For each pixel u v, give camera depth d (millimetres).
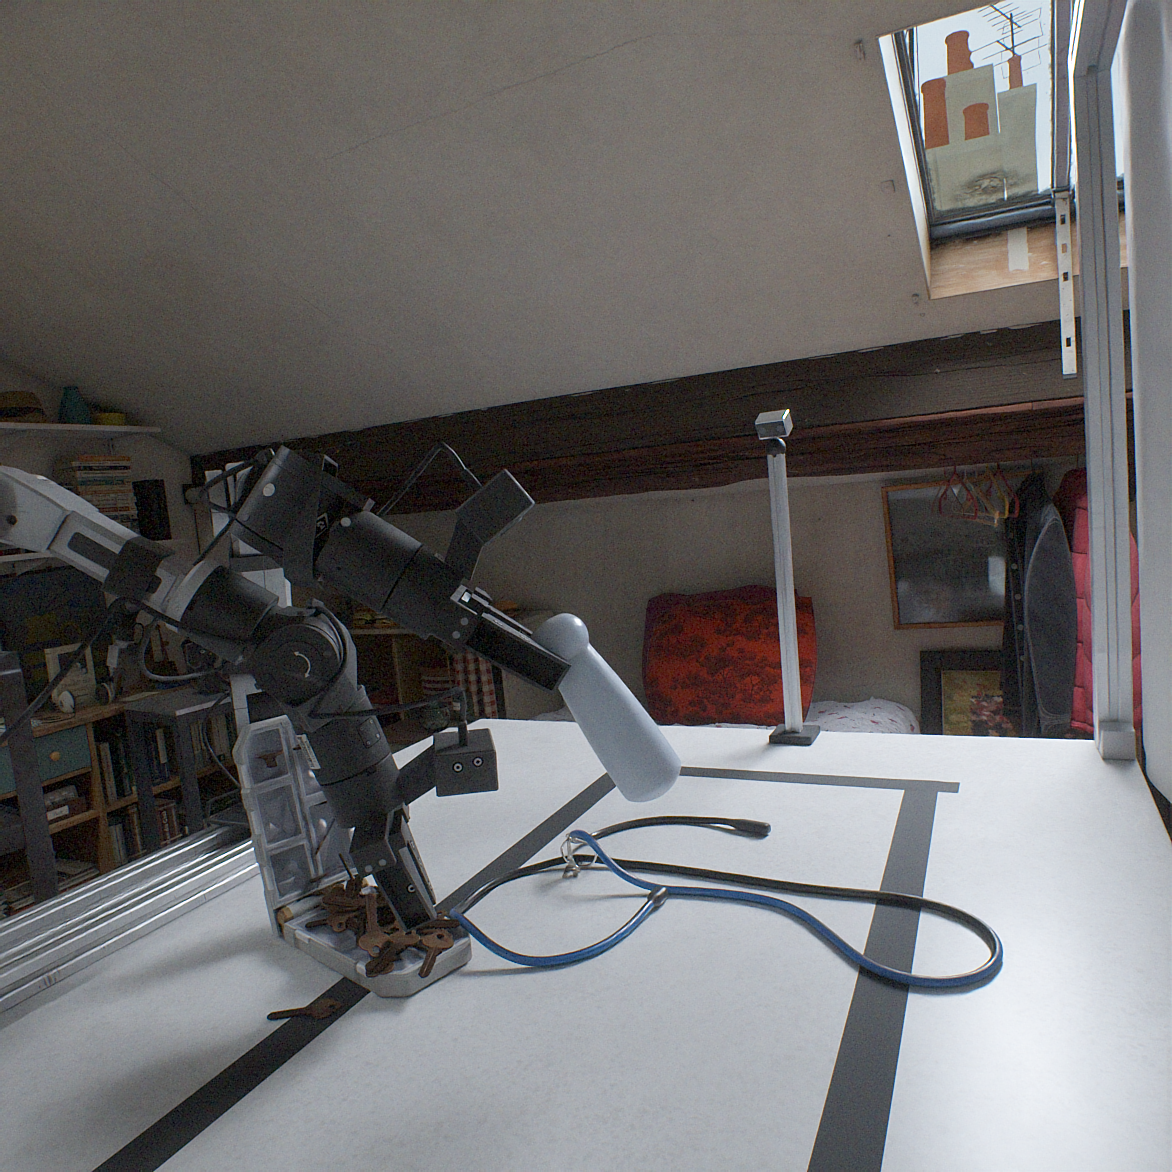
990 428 2356
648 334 2387
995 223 2051
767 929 696
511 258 2129
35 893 1873
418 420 3048
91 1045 612
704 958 661
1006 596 2756
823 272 2052
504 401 2856
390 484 3222
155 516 3250
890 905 714
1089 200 968
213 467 3543
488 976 664
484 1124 501
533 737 1344
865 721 2860
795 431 2452
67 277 2402
